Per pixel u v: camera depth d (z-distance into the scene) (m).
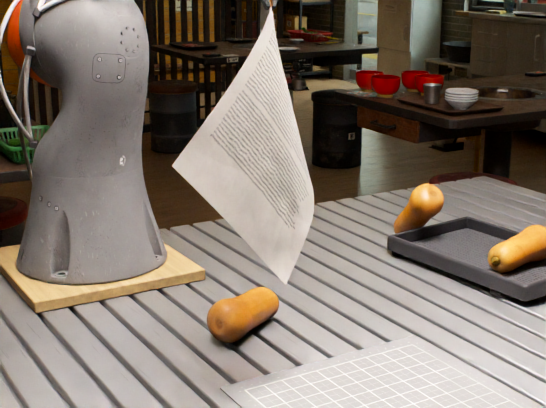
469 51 6.838
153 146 6.005
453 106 3.381
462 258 1.483
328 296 1.365
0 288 1.395
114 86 1.304
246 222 1.009
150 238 1.448
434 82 3.662
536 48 6.085
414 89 3.810
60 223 1.363
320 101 5.466
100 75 1.290
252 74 1.000
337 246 1.593
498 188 1.977
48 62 1.309
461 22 7.561
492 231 1.601
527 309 1.316
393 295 1.369
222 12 8.297
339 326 1.257
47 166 1.356
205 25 6.648
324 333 1.234
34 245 1.383
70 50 1.282
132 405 1.039
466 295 1.369
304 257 1.536
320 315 1.294
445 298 1.357
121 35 1.291
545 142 6.308
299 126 6.864
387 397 1.054
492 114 3.307
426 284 1.414
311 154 5.934
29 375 1.112
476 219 1.631
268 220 1.033
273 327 1.253
